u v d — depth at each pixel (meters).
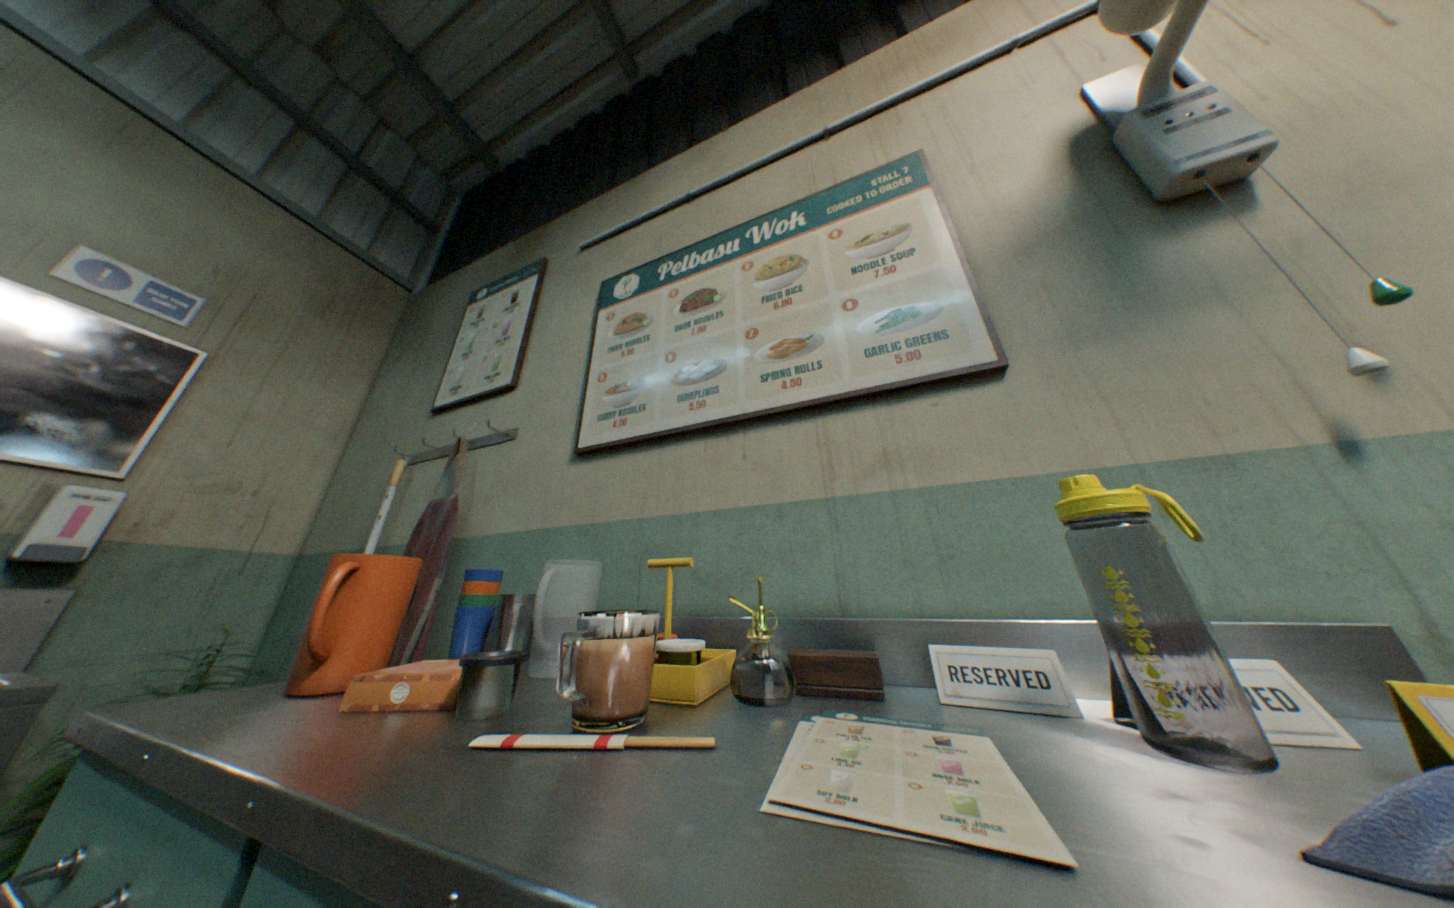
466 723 0.372
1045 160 0.740
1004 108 0.828
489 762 0.280
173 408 1.193
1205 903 0.146
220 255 1.339
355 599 0.532
